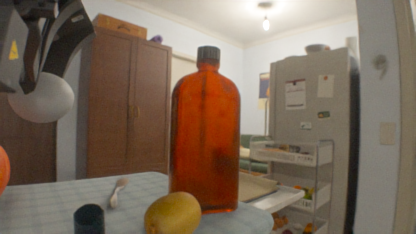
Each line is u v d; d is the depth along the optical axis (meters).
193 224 0.194
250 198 0.375
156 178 0.435
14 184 1.920
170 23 3.207
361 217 1.132
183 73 3.510
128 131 2.233
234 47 4.211
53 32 0.224
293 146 1.438
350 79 1.293
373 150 1.113
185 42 3.401
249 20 3.312
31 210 0.236
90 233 0.174
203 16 3.230
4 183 0.211
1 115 1.853
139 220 0.241
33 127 2.059
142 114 2.347
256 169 3.070
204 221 0.247
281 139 1.590
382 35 1.086
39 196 0.286
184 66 3.523
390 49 1.059
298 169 1.487
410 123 0.983
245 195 0.387
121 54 2.182
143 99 2.355
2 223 0.189
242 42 4.231
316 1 2.663
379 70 1.101
